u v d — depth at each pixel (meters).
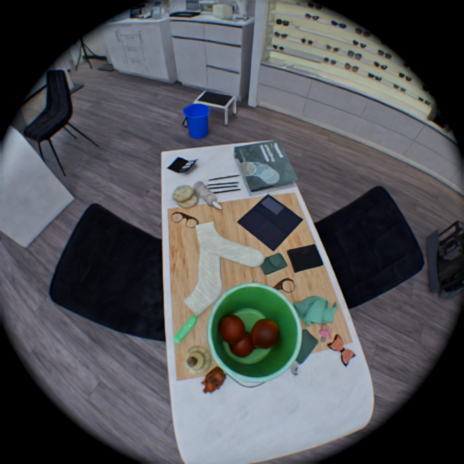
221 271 0.745
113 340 1.285
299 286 0.722
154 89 2.842
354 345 0.627
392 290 1.461
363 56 1.749
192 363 0.468
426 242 1.641
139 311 0.945
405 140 1.946
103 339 1.285
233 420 0.533
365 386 0.569
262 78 2.254
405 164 2.153
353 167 2.088
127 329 0.863
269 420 0.535
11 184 1.287
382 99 1.819
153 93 2.782
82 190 1.899
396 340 1.287
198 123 2.097
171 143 2.224
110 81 3.038
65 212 1.773
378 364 1.219
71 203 1.823
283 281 0.727
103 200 1.839
